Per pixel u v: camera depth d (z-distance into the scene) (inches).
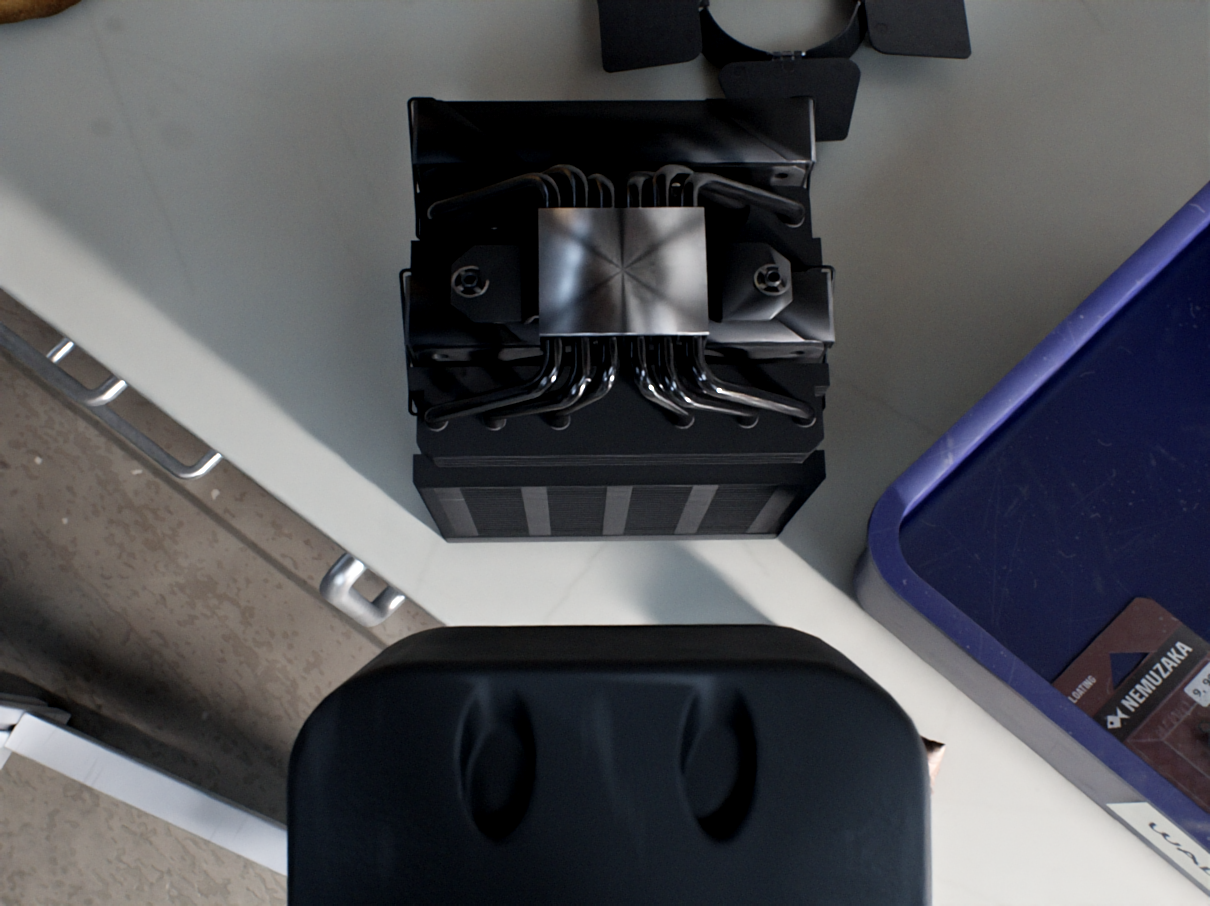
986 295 23.07
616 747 4.27
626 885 4.26
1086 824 20.99
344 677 54.64
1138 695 21.29
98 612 55.08
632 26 23.53
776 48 24.13
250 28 24.02
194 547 55.80
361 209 23.23
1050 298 23.08
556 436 17.32
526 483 17.80
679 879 4.26
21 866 52.66
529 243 17.95
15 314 58.07
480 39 24.06
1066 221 23.43
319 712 4.28
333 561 55.77
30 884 52.50
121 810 53.23
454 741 4.27
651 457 17.51
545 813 4.27
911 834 4.26
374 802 4.27
